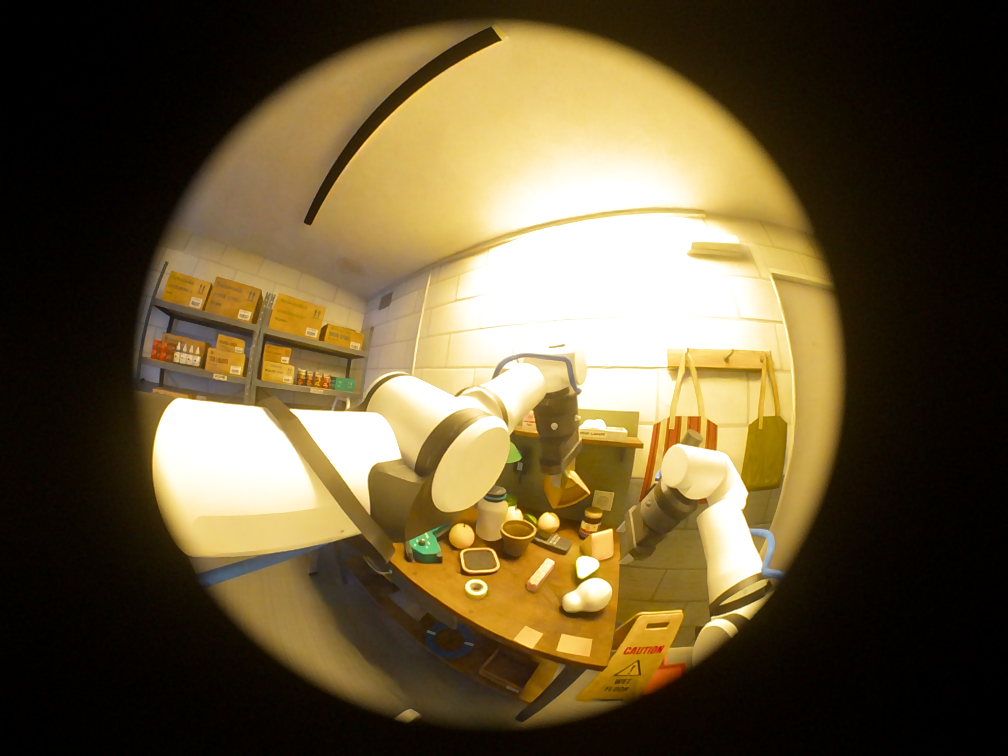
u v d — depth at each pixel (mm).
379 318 1878
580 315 871
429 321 1421
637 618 298
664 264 667
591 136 416
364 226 1020
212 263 585
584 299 869
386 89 226
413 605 612
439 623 544
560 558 480
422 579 362
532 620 251
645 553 220
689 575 368
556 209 876
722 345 509
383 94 244
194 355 511
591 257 868
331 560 889
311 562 706
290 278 1327
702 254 553
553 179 688
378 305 1951
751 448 348
